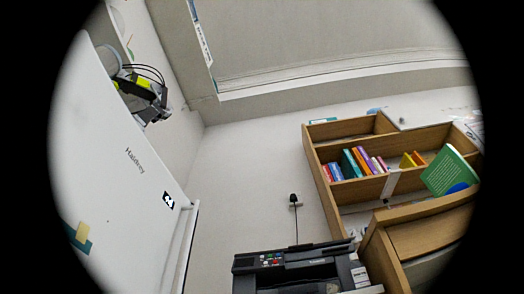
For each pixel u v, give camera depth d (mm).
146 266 309
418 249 390
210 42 1874
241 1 1661
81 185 221
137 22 1096
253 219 1159
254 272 549
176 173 1357
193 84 1603
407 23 1805
